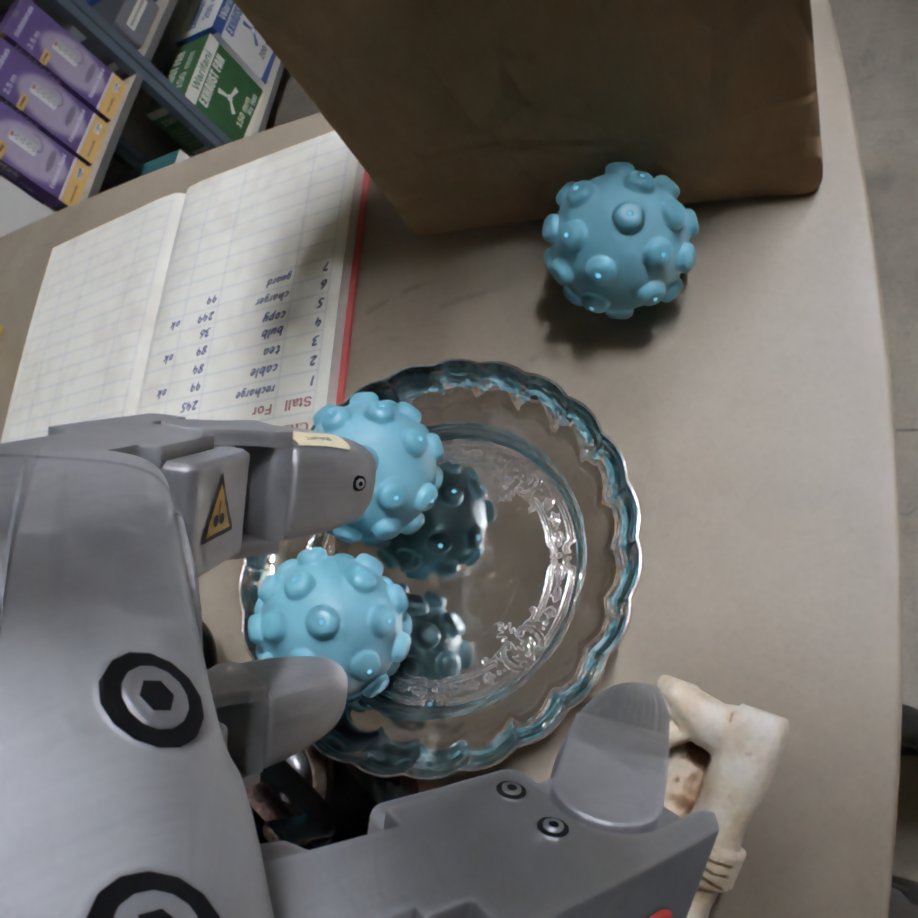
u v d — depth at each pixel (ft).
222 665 0.525
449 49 0.800
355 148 1.003
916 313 3.569
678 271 0.895
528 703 0.880
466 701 0.935
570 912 0.210
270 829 0.726
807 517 0.844
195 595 0.238
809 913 0.725
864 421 0.842
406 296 1.194
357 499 0.535
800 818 0.759
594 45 0.748
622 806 0.269
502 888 0.214
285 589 0.848
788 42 0.717
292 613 0.843
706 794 0.717
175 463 0.352
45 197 4.203
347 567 0.891
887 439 0.825
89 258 1.615
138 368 1.412
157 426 0.406
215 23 5.394
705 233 0.997
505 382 1.031
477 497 1.029
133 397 1.395
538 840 0.242
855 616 0.792
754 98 0.793
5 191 3.851
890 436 0.824
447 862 0.223
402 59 0.816
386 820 0.246
